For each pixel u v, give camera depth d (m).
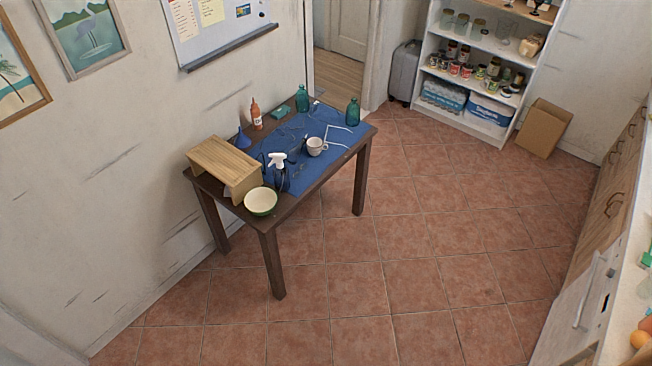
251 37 1.717
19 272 1.350
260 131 2.026
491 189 2.762
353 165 2.921
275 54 1.996
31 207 1.286
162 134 1.642
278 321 2.067
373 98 3.281
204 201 1.938
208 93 1.749
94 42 1.202
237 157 1.682
